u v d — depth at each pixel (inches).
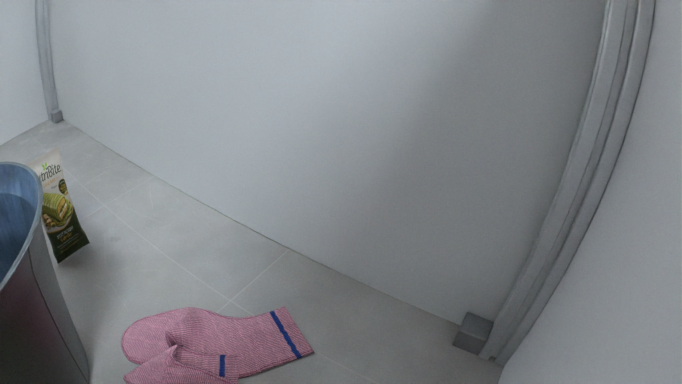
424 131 15.31
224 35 18.46
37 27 31.24
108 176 28.61
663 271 4.54
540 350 11.23
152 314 17.88
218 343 16.89
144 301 18.52
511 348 15.84
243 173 22.54
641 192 6.95
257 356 16.54
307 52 16.43
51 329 10.25
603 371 5.31
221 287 20.24
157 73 23.03
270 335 17.66
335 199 19.57
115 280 19.39
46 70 35.15
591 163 10.93
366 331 18.60
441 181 15.93
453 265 17.53
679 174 4.86
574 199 11.55
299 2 15.38
